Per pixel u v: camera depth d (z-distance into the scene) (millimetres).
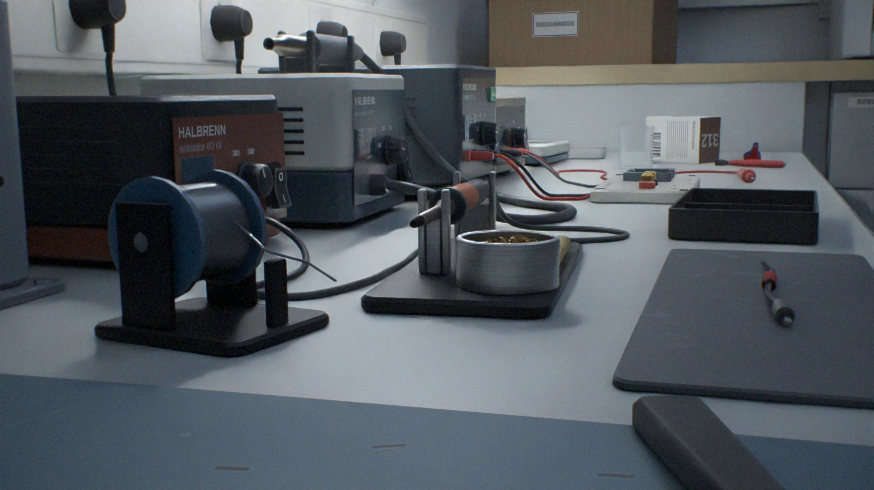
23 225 513
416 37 1632
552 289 478
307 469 270
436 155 913
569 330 432
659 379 344
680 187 923
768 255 595
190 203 407
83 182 581
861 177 1611
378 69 920
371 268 588
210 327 419
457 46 2057
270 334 408
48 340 424
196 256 408
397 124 847
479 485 258
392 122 833
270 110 665
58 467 274
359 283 528
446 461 274
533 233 504
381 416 313
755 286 503
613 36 1892
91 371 376
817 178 1132
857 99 1595
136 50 884
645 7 1862
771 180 1115
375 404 325
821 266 557
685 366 360
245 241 439
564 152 1425
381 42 1463
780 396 329
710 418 276
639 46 1876
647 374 350
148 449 287
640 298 496
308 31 767
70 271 589
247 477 265
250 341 397
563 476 263
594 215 824
